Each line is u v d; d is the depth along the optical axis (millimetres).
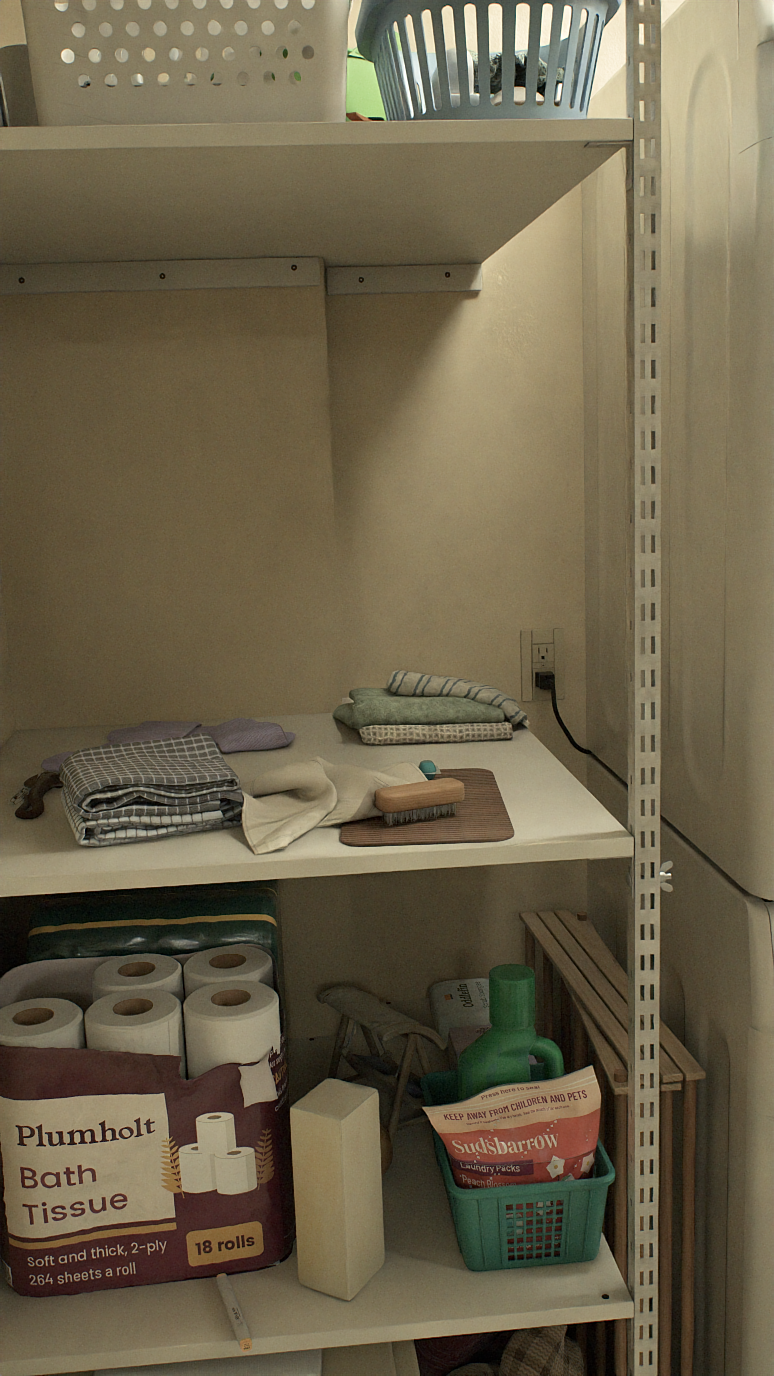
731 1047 1473
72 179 1227
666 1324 1585
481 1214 1393
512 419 1976
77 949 1593
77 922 1606
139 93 1145
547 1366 1512
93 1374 1442
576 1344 1583
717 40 1348
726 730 1434
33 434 1805
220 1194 1408
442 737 1686
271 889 1697
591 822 1320
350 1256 1371
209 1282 1417
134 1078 1354
